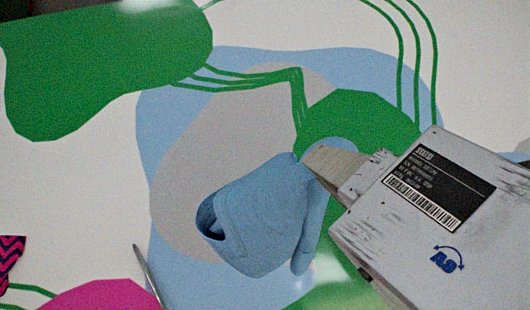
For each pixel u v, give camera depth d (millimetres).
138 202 657
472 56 750
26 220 641
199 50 724
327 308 633
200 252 644
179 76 711
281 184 256
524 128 721
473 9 775
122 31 727
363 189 154
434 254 124
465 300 111
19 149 668
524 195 119
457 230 124
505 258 111
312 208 287
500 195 123
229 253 415
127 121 688
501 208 120
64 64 707
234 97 706
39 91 693
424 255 125
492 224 119
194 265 639
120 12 736
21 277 620
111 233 644
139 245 641
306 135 696
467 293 112
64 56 711
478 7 777
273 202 272
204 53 723
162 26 732
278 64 725
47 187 655
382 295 171
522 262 108
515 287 105
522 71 749
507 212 119
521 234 113
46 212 646
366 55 737
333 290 639
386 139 702
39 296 615
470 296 111
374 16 758
